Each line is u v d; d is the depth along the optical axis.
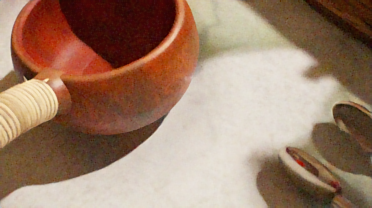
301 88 0.208
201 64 0.225
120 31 0.231
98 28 0.230
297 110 0.199
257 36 0.237
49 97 0.144
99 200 0.175
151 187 0.177
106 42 0.228
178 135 0.194
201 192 0.173
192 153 0.187
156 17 0.222
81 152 0.192
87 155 0.191
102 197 0.176
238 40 0.236
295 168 0.159
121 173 0.183
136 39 0.228
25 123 0.133
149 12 0.223
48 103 0.143
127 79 0.152
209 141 0.191
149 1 0.216
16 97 0.133
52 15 0.206
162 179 0.179
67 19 0.217
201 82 0.216
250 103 0.204
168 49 0.160
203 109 0.204
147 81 0.157
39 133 0.202
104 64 0.220
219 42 0.236
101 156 0.190
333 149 0.182
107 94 0.153
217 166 0.181
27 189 0.181
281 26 0.241
